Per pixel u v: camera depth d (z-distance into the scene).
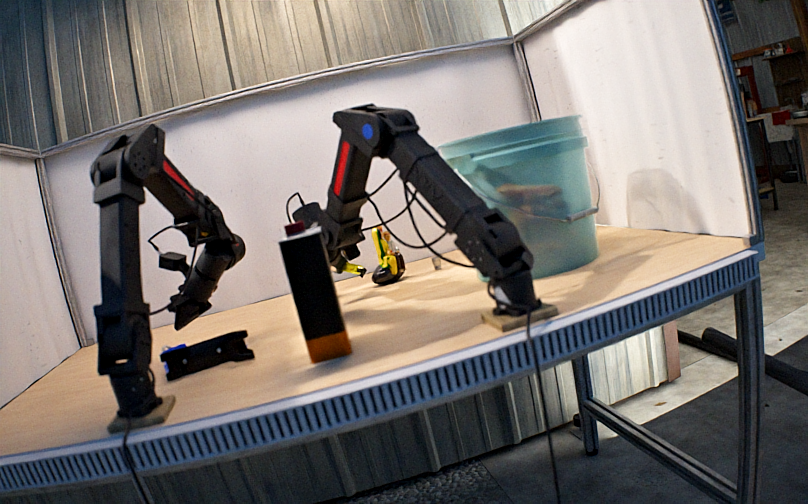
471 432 1.884
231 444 0.677
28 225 1.265
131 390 0.701
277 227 1.536
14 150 1.190
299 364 0.858
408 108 1.589
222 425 0.672
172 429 0.677
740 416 0.932
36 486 0.622
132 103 1.590
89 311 1.441
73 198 1.415
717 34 0.814
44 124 1.529
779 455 1.328
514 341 0.743
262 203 1.524
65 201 1.410
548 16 1.364
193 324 1.414
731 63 0.828
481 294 1.036
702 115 0.952
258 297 1.542
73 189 1.414
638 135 1.189
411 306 1.075
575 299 0.850
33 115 1.516
